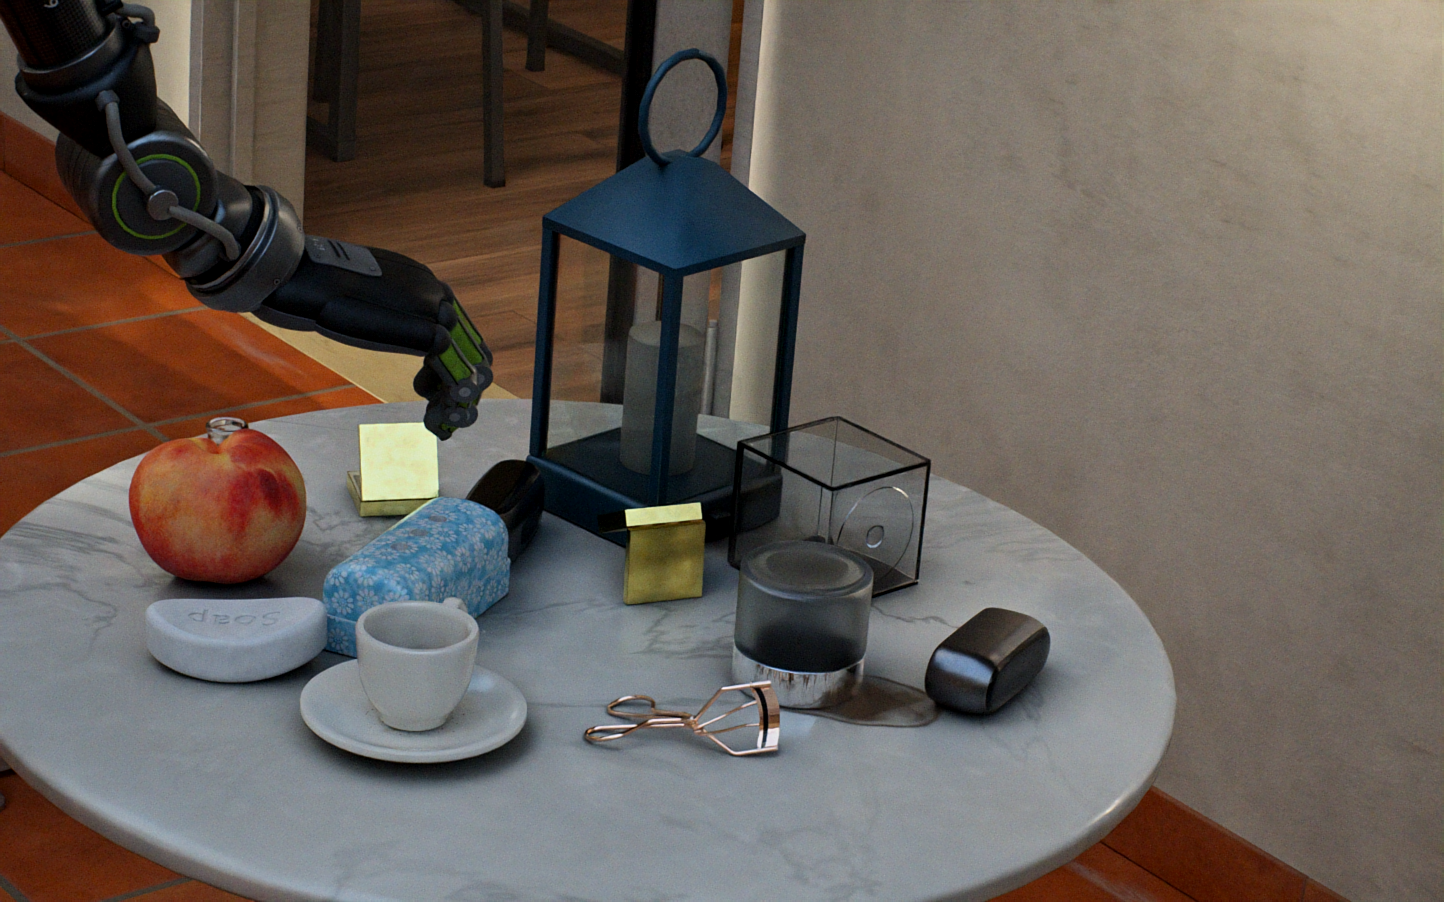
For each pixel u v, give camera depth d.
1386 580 2.939
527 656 1.874
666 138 3.489
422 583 1.846
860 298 3.422
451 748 1.737
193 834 1.668
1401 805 2.970
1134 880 3.212
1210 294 3.044
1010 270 3.243
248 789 1.714
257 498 1.890
